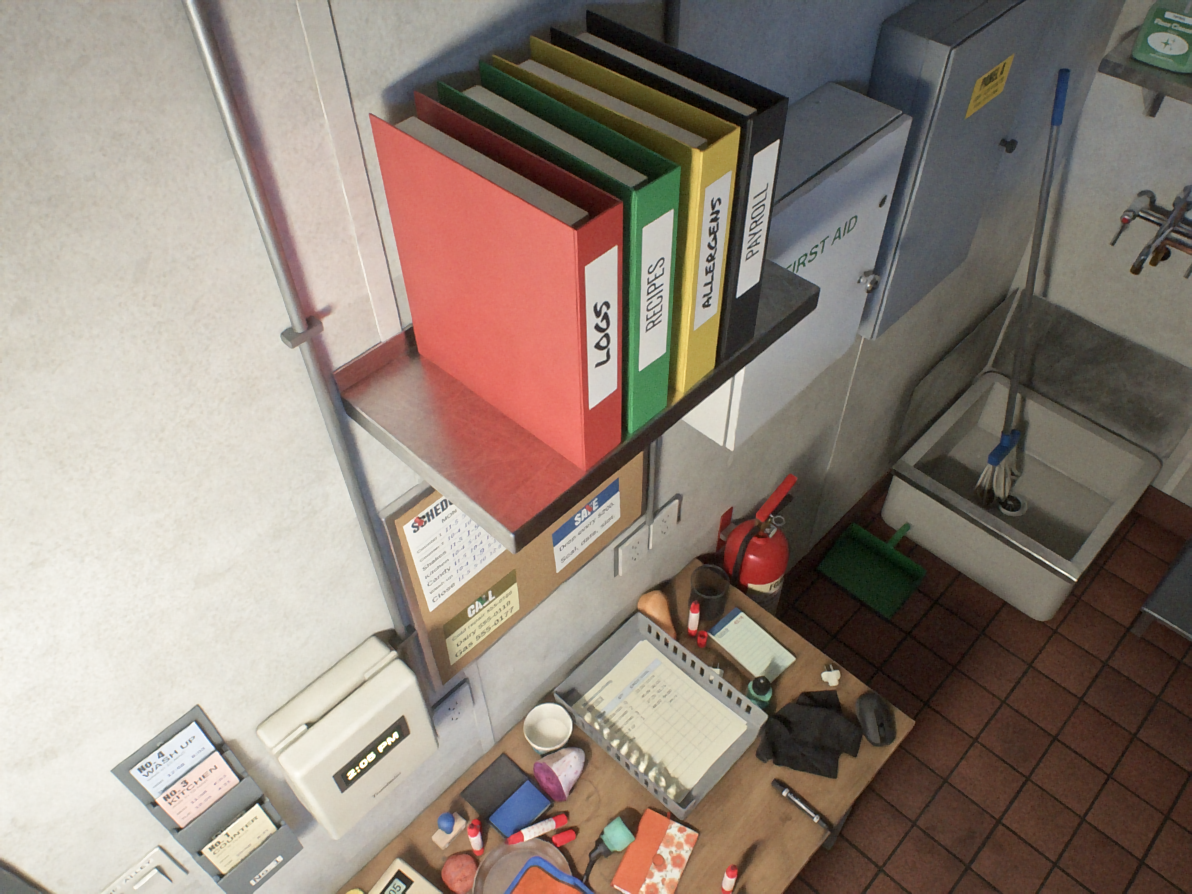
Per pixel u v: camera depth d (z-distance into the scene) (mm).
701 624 2061
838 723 1887
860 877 2426
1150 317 2776
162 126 743
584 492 978
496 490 951
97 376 816
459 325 972
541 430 980
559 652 1892
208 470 964
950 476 3226
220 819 1264
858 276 1590
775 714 1920
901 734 1897
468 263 887
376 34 841
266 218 838
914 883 2416
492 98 903
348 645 1321
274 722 1258
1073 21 2161
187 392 894
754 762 1860
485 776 1839
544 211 760
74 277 755
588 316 819
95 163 720
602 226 766
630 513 1748
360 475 1146
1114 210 2674
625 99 914
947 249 1929
